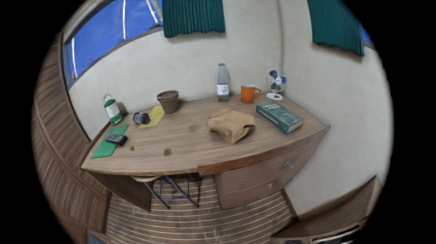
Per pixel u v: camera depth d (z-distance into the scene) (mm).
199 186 907
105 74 391
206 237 505
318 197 320
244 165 263
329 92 276
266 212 617
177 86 574
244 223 578
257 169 310
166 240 449
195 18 327
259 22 385
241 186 378
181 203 762
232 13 350
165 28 347
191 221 624
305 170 486
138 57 416
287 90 596
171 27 347
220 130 296
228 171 278
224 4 308
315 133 270
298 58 404
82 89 351
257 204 698
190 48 460
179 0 250
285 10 263
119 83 464
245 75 597
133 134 391
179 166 258
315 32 179
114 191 381
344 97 191
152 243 392
